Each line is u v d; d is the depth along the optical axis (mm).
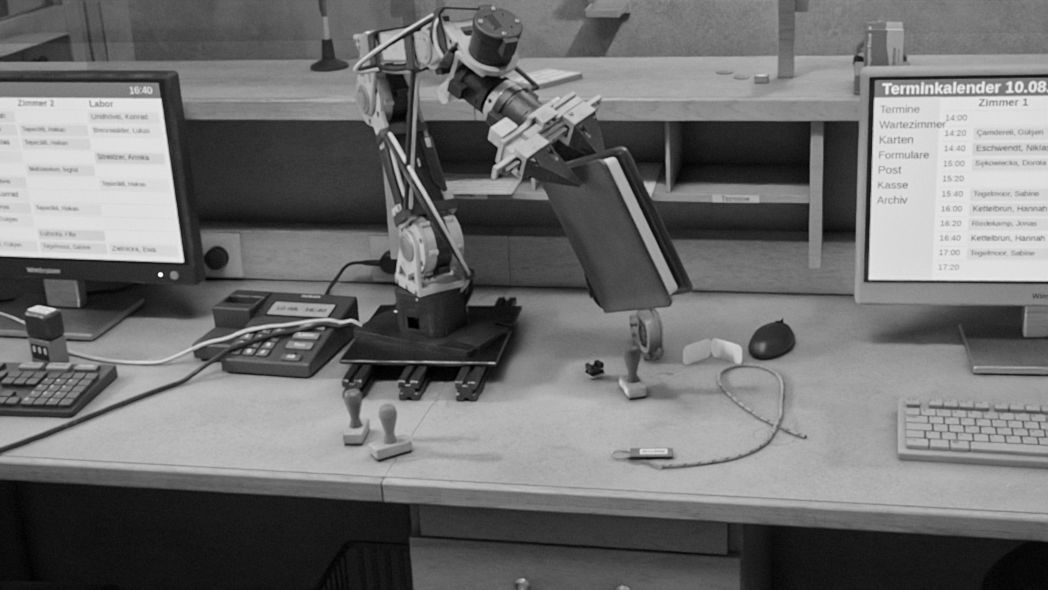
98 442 1876
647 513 1672
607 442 1806
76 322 2278
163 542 2777
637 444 1797
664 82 2173
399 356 2018
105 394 2028
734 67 2259
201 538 2755
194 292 2430
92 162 2196
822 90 2067
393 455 1791
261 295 2215
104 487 2760
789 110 2030
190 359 2140
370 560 2692
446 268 2026
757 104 2037
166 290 2446
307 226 2455
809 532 2485
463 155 2378
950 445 1717
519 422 1875
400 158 1966
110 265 2254
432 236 1999
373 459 1791
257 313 2174
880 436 1787
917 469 1699
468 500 1715
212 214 2511
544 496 1692
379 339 2075
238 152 2460
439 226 1940
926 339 2081
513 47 1726
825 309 2215
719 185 2166
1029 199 1927
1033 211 1931
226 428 1899
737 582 1702
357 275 2432
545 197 2177
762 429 1821
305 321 2129
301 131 2423
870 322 2155
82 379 2030
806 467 1717
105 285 2487
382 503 2644
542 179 1739
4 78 2184
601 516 1711
